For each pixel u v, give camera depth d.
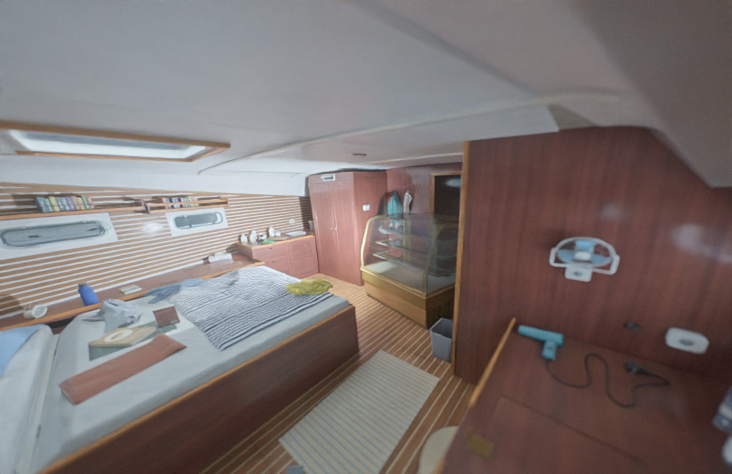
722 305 0.827
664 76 0.133
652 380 0.889
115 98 0.567
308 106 0.645
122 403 0.954
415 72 0.442
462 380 1.609
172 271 2.537
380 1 0.270
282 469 1.132
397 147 1.437
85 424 0.871
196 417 1.088
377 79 0.473
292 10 0.280
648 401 0.807
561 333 1.167
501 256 1.254
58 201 1.780
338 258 3.320
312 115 0.733
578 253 0.954
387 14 0.292
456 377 1.636
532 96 0.564
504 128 0.933
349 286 3.192
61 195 1.857
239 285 1.977
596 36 0.103
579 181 0.981
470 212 1.298
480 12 0.280
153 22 0.300
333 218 3.164
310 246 3.665
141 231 2.309
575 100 0.540
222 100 0.591
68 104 0.601
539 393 0.850
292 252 3.322
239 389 1.222
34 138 1.123
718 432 0.702
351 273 3.228
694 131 0.227
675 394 0.829
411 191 3.045
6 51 0.365
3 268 1.657
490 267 1.306
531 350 1.068
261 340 1.325
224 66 0.417
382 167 2.949
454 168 2.624
